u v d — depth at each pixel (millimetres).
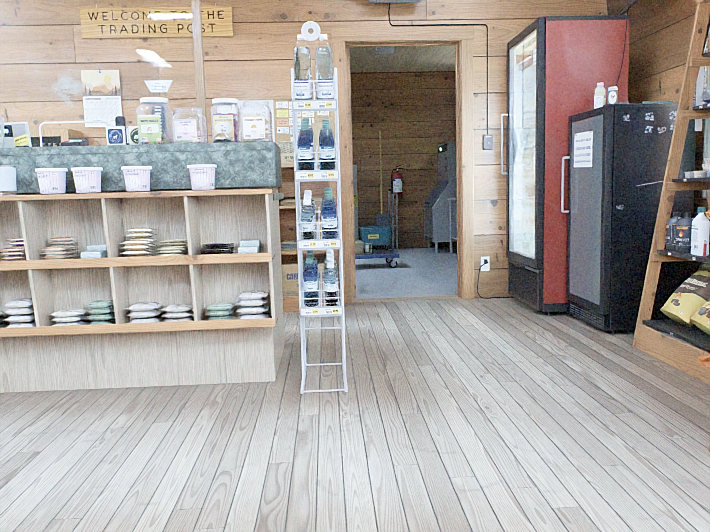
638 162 3635
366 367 3199
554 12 4857
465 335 3829
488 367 3142
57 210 2858
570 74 4135
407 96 9190
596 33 4112
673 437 2225
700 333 3089
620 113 3596
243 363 2988
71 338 2930
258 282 2946
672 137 3332
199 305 2843
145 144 2768
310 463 2092
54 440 2347
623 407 2535
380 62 8437
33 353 2929
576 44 4114
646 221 3680
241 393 2838
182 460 2142
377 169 9293
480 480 1939
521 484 1906
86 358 2945
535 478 1943
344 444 2240
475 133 4935
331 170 2703
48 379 2947
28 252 2677
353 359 3356
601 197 3692
